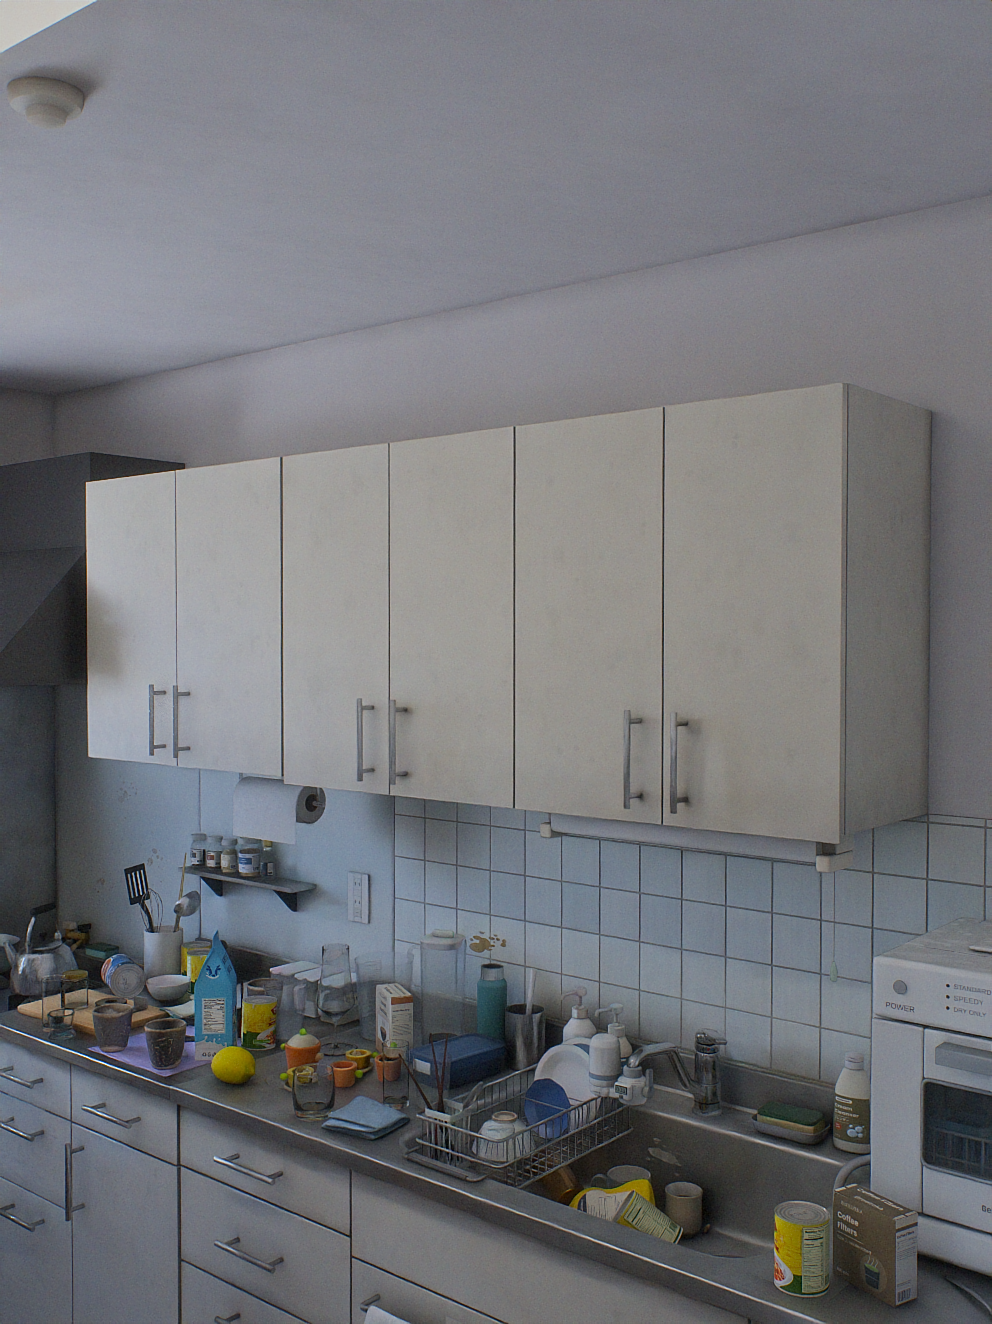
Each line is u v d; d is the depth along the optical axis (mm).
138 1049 2887
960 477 2249
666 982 2647
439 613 2558
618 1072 2339
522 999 2889
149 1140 2730
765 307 2481
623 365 2690
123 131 1929
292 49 1659
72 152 2013
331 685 2760
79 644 3380
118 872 3871
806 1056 2452
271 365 3392
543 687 2397
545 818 2838
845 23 1588
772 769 2102
